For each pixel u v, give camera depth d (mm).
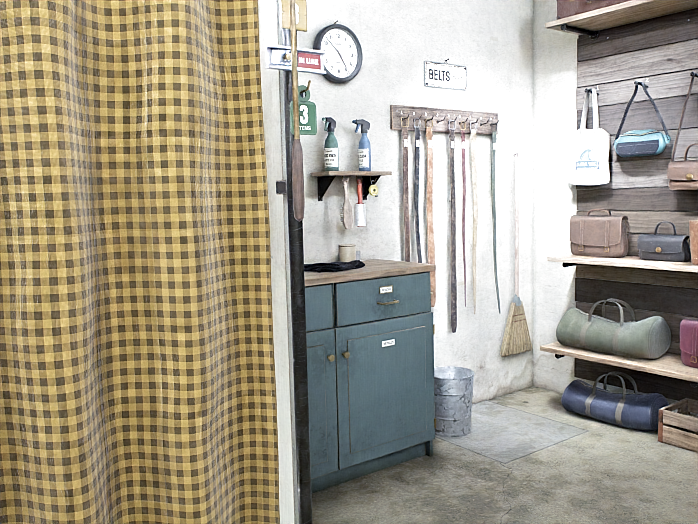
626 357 3313
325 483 2736
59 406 1200
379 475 2860
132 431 1385
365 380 2764
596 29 3530
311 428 2615
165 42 1292
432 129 3449
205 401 1380
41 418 1208
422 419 2974
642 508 2496
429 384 2992
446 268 3601
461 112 3568
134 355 1373
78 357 1220
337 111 3112
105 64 1313
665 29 3269
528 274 4020
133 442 1388
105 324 1341
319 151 3065
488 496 2634
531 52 3916
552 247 3925
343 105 3130
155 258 1341
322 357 2626
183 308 1340
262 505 1541
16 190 1179
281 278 1584
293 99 1369
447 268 3605
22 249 1186
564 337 3528
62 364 1197
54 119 1163
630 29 3411
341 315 2674
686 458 2946
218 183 1447
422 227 3478
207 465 1394
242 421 1521
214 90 1423
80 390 1223
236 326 1499
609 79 3529
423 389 2966
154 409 1380
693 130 3201
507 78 3804
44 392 1197
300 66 1492
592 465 2902
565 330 3521
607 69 3533
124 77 1324
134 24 1310
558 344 3633
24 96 1152
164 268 1338
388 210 3333
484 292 3794
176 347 1352
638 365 3159
